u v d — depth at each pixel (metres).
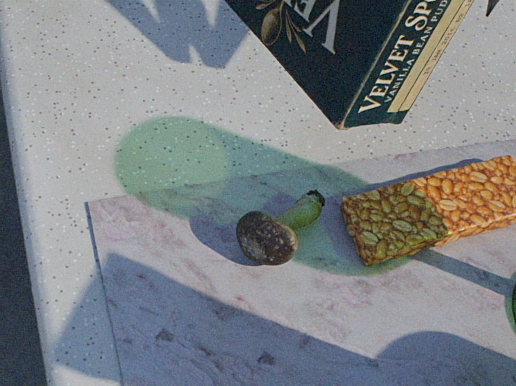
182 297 0.511
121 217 0.530
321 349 0.502
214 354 0.498
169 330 0.503
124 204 0.533
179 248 0.523
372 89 0.286
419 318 0.512
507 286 0.523
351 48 0.280
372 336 0.506
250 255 0.510
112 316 0.504
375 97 0.289
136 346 0.498
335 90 0.291
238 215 0.534
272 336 0.504
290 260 0.523
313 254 0.525
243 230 0.503
